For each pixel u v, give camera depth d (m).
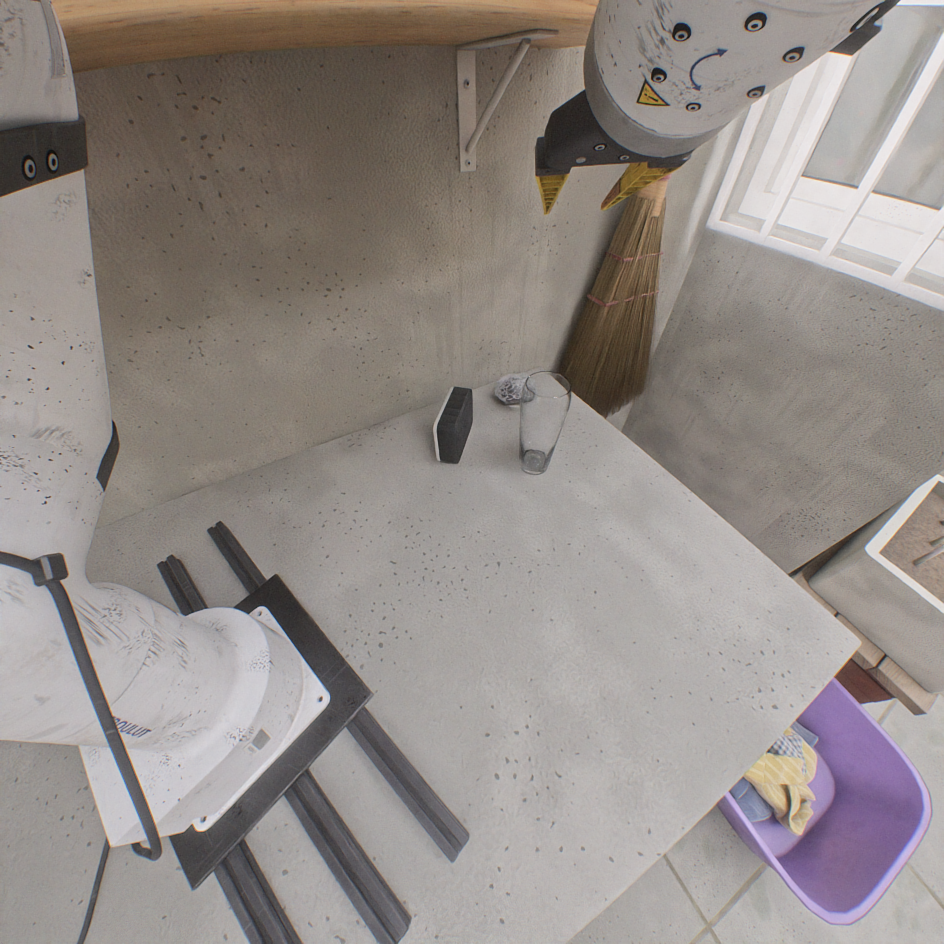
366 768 0.296
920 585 0.646
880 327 0.489
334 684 0.318
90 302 0.162
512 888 0.245
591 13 0.219
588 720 0.315
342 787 0.287
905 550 0.736
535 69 0.361
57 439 0.170
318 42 0.250
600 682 0.335
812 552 0.703
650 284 0.597
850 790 0.772
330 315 0.442
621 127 0.144
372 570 0.419
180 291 0.349
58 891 0.237
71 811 0.271
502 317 0.576
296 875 0.251
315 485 0.509
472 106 0.358
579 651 0.354
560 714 0.319
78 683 0.145
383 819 0.273
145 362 0.375
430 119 0.351
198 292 0.358
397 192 0.385
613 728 0.310
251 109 0.285
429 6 0.184
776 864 0.606
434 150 0.373
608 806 0.274
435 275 0.473
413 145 0.361
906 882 0.678
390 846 0.262
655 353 0.873
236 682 0.250
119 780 0.215
